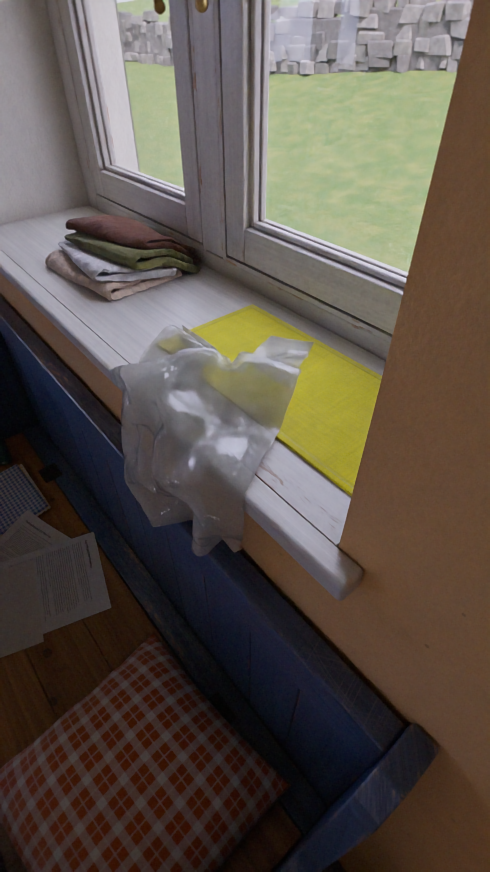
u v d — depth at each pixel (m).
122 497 0.875
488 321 0.188
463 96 0.157
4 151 0.882
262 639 0.515
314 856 0.474
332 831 0.416
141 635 0.924
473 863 0.439
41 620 0.946
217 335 0.598
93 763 0.660
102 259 0.712
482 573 0.255
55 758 0.672
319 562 0.354
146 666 0.793
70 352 0.778
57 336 0.801
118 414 0.713
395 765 0.371
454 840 0.450
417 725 0.400
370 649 0.405
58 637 0.921
